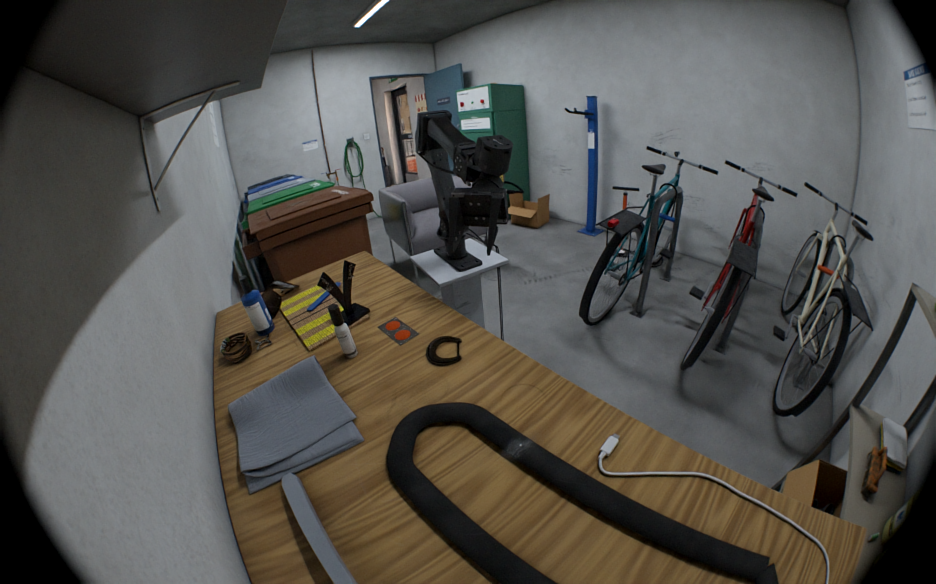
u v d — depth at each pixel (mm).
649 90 2174
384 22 2708
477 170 645
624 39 2089
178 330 347
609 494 228
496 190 552
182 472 175
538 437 314
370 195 1270
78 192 117
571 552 189
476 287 972
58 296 78
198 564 96
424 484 263
